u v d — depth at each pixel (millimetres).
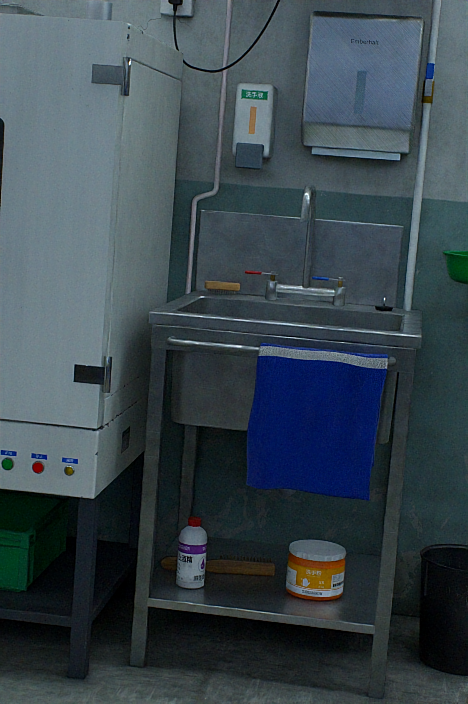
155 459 3047
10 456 2912
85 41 2764
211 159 3554
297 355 2892
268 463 2922
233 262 3564
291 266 3543
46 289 2842
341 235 3513
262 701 2972
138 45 2907
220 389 3045
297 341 2955
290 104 3506
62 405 2869
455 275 3210
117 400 3036
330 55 3347
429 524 3592
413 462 3577
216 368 3038
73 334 2846
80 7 3554
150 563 3080
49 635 3279
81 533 2974
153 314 2995
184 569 3171
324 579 3153
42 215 2823
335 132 3381
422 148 3416
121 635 3316
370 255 3509
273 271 3484
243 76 3514
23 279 2847
